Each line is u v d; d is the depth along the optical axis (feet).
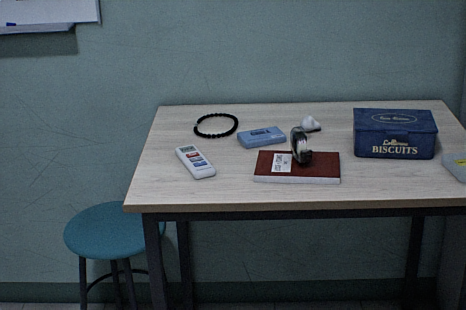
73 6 5.504
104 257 5.371
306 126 5.156
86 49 5.724
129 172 6.290
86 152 6.201
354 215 4.395
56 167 6.286
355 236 6.567
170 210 4.256
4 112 6.026
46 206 6.497
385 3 5.465
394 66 5.724
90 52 5.736
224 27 5.604
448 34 5.572
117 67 5.796
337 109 5.688
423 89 5.816
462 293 4.727
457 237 6.035
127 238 5.584
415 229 6.259
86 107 5.984
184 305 6.764
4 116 6.046
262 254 6.696
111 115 6.015
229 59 5.737
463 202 4.174
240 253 6.697
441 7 5.464
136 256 6.751
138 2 5.518
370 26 5.562
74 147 6.179
